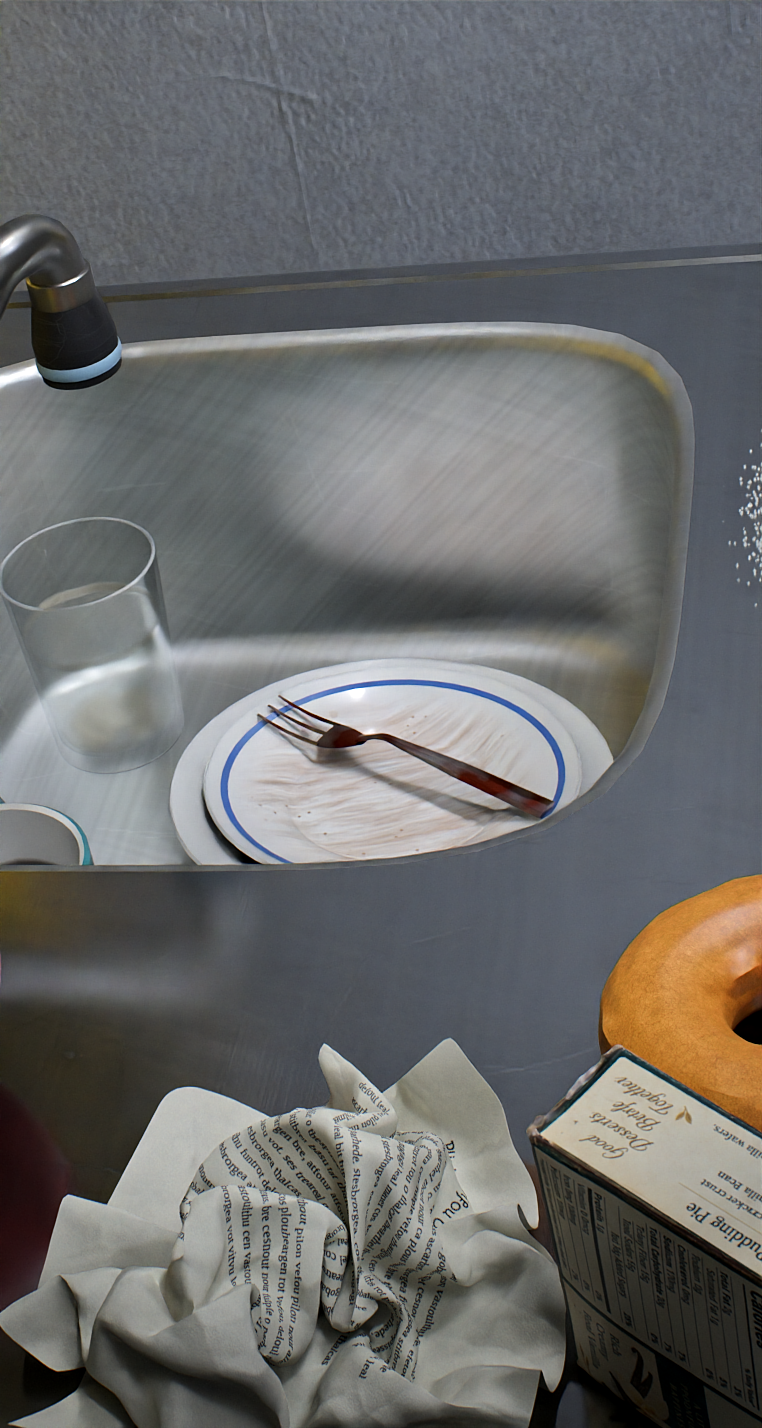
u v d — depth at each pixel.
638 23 1.307
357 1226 0.628
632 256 1.121
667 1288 0.562
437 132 1.362
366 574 1.162
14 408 1.138
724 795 0.802
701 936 0.698
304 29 1.345
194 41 1.361
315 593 1.173
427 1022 0.738
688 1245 0.548
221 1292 0.615
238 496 1.156
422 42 1.336
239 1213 0.625
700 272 1.101
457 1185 0.669
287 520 1.157
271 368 1.121
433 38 1.333
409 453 1.127
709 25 1.300
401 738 1.100
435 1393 0.617
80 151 1.410
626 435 1.072
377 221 1.397
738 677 0.852
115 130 1.399
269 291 1.156
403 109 1.358
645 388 1.045
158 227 1.426
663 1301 0.566
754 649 0.864
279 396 1.127
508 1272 0.638
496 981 0.748
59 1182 0.709
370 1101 0.672
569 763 1.052
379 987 0.754
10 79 1.395
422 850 1.026
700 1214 0.551
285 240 1.415
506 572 1.144
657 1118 0.577
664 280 1.100
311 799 1.064
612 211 1.366
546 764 1.058
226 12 1.348
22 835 0.979
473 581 1.151
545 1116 0.587
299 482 1.146
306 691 1.116
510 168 1.364
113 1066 0.745
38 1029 0.764
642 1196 0.559
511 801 1.025
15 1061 0.754
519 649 1.152
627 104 1.332
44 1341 0.645
